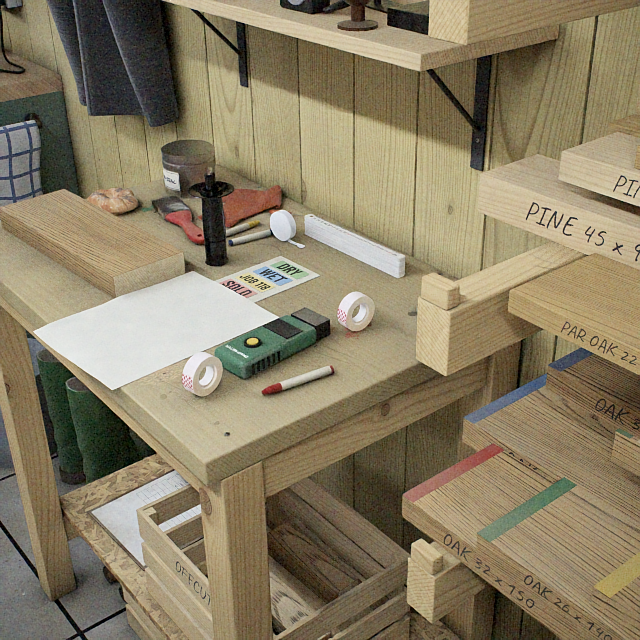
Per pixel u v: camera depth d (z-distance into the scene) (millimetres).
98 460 2176
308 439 1172
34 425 1824
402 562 1531
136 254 1456
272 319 1346
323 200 1679
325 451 1202
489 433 1136
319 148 1638
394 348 1272
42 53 2479
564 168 910
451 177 1398
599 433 1132
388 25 1156
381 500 1850
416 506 1032
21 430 1810
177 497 1697
